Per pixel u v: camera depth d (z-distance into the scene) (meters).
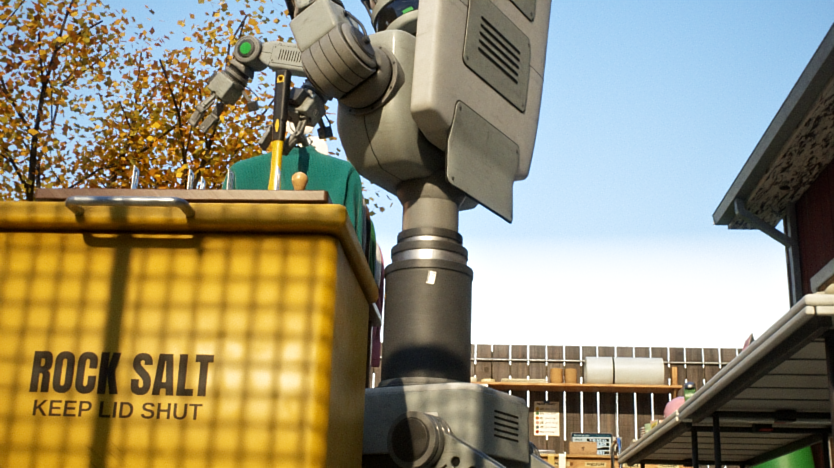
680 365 8.441
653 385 8.102
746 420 4.096
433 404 1.712
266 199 1.911
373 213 23.244
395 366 1.820
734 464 5.673
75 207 1.269
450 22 1.844
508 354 8.552
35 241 1.305
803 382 3.365
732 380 3.365
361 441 1.546
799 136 7.152
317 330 1.249
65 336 1.265
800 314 2.446
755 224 8.411
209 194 1.920
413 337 1.819
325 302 1.262
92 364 1.251
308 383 1.230
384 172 1.905
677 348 8.485
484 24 1.946
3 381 1.252
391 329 1.851
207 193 1.921
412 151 1.864
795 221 8.378
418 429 1.623
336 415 1.292
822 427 4.383
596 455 7.515
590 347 8.530
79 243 1.301
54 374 1.250
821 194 7.779
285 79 2.138
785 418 3.929
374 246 3.998
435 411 1.706
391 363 1.829
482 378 8.504
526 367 8.510
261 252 1.283
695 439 4.329
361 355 1.536
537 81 2.141
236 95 2.559
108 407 1.235
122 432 1.224
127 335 1.261
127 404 1.234
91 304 1.275
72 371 1.250
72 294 1.281
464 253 1.912
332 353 1.257
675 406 4.876
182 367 1.244
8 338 1.268
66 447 1.223
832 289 2.454
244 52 2.511
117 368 1.249
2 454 1.224
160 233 1.301
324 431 1.220
